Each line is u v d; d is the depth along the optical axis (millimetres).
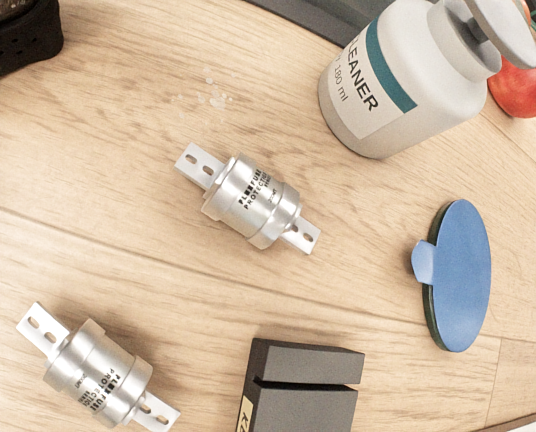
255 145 159
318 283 159
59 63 128
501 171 244
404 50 117
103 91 135
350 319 162
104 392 92
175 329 130
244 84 162
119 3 144
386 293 173
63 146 125
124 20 144
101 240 125
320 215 166
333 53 190
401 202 189
